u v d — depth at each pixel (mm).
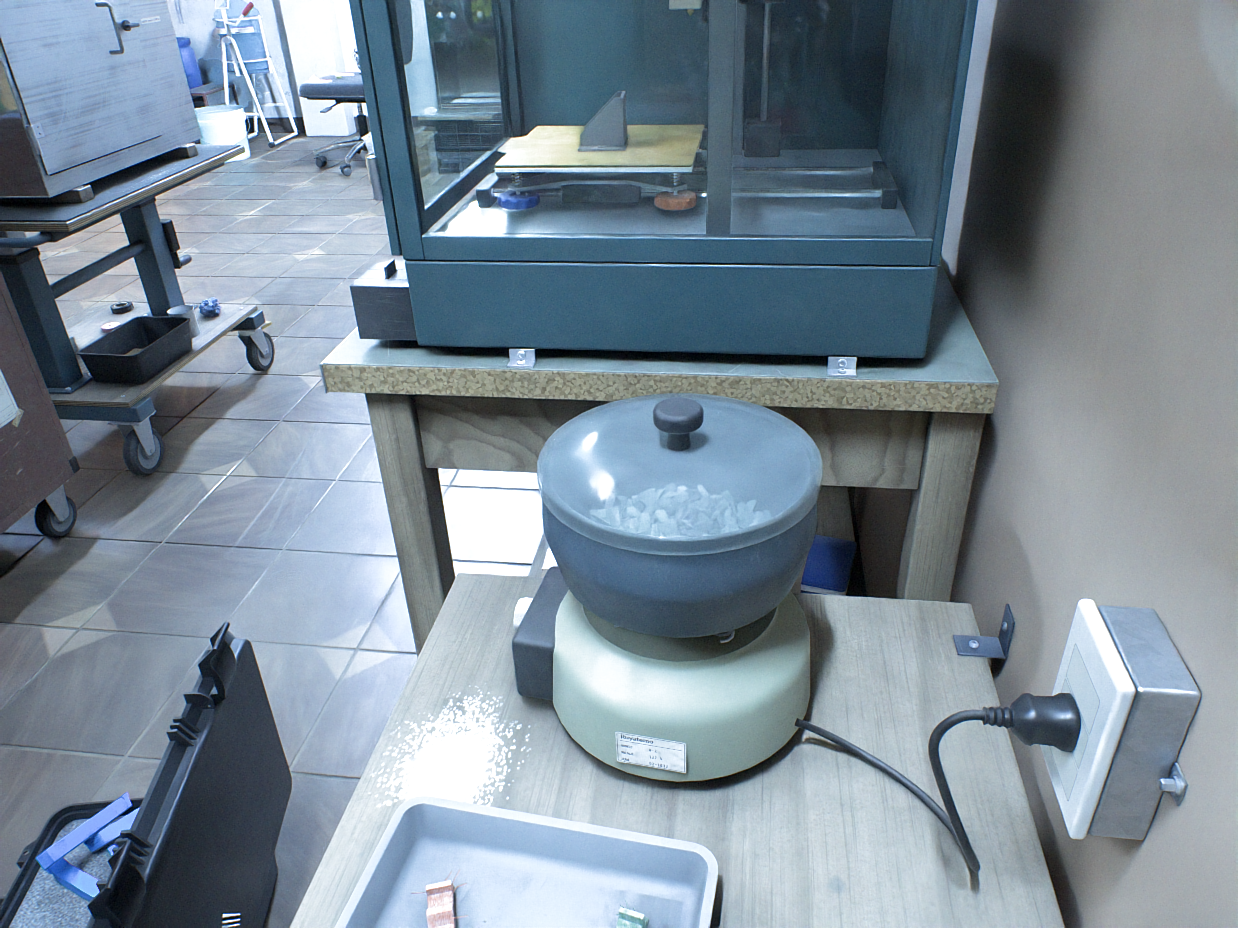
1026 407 739
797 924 570
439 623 828
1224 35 445
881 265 745
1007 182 824
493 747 701
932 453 819
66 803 1432
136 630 1785
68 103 1997
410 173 759
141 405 2200
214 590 1886
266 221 4305
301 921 583
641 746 632
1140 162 537
